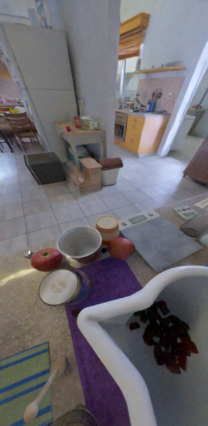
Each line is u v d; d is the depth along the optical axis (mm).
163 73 2204
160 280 130
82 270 311
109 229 292
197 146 3691
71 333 231
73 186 2059
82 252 348
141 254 330
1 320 245
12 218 1531
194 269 143
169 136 2653
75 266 322
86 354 213
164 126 2547
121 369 82
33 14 1451
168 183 2174
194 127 4399
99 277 300
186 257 345
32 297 273
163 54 2084
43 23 1341
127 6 2234
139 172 2451
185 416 130
